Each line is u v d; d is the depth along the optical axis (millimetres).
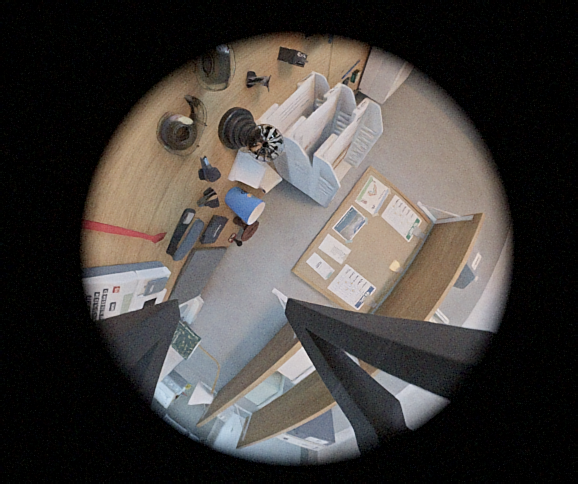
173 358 564
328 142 275
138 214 186
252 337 705
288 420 494
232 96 187
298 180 516
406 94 552
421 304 431
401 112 569
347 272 637
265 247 669
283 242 662
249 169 345
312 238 652
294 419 477
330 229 632
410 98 552
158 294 270
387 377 668
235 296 696
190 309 620
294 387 695
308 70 250
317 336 52
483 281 584
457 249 399
